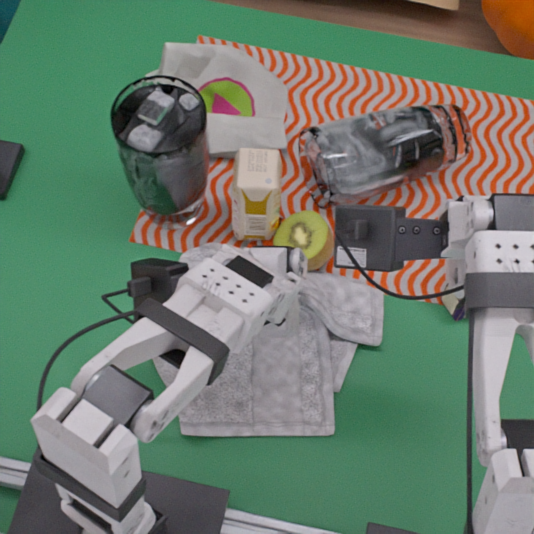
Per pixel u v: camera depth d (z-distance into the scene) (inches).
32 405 29.44
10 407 29.39
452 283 23.89
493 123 34.82
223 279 21.80
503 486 17.71
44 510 26.93
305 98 35.17
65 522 26.78
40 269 31.66
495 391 19.17
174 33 36.54
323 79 35.60
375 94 35.33
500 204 20.33
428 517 28.08
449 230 21.67
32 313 30.90
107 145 34.05
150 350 20.47
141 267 25.53
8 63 35.69
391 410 29.61
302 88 35.39
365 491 28.41
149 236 32.29
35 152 33.84
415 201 33.17
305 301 28.69
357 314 30.61
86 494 19.70
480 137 34.51
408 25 44.26
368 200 33.15
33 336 30.52
